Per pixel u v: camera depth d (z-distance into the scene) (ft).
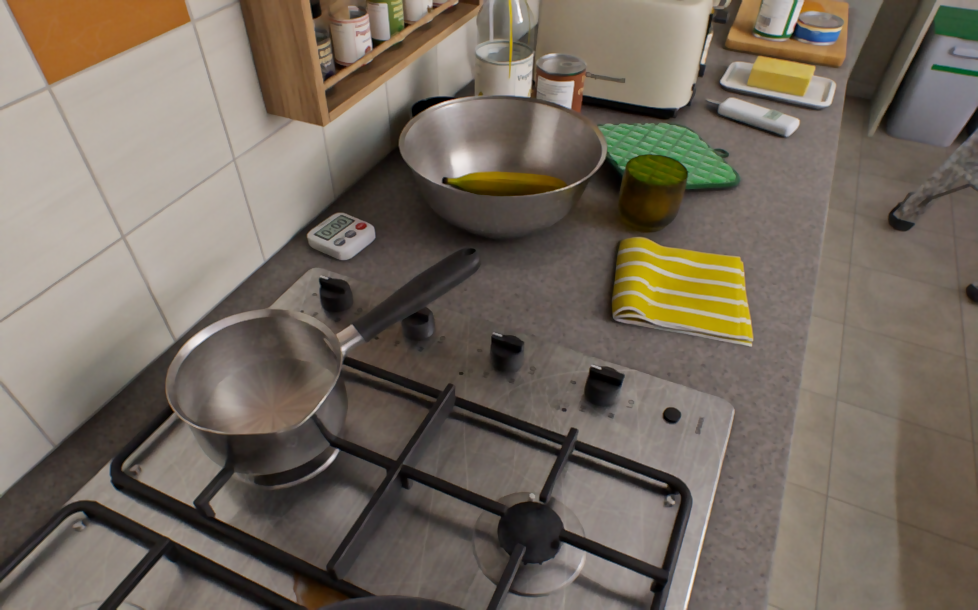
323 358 1.984
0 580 1.635
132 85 1.820
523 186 2.835
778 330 2.396
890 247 7.483
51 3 1.552
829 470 5.316
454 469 1.930
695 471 1.935
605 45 3.367
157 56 1.862
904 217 7.536
